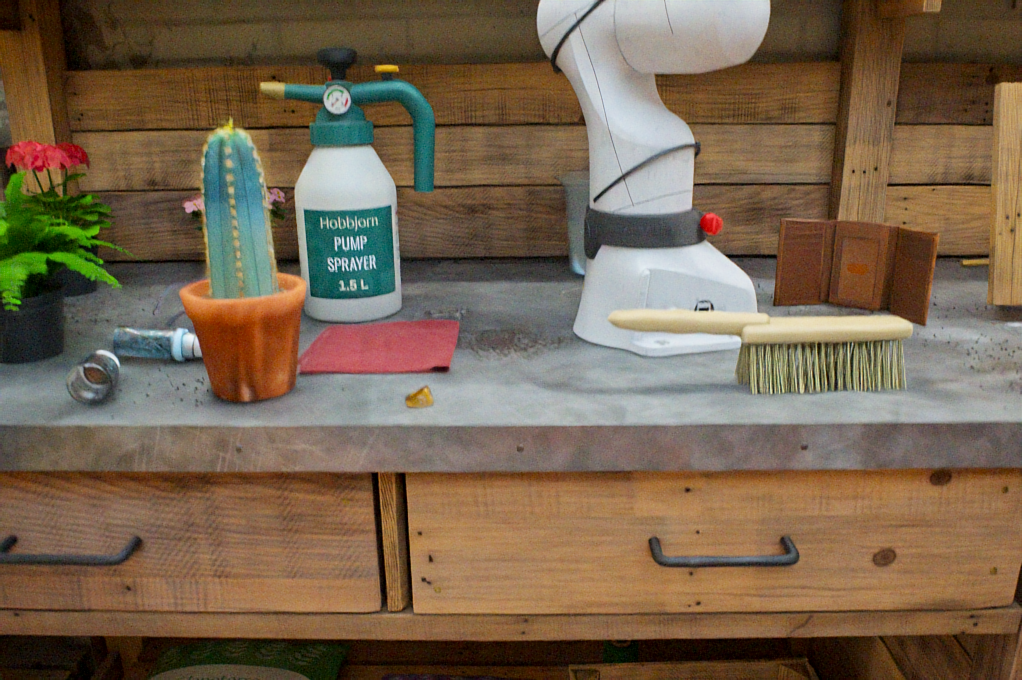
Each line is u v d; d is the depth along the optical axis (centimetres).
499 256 133.5
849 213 126.0
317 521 75.7
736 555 76.4
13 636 156.1
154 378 81.8
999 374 80.6
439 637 79.6
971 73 124.2
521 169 129.4
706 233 91.4
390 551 76.9
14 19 116.9
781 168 128.9
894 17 112.6
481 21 126.5
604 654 138.3
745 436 70.4
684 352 87.2
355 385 79.5
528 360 86.0
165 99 126.6
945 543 75.8
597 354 87.6
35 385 80.1
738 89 125.3
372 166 97.1
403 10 126.0
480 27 126.8
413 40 127.5
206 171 71.0
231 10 126.2
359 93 96.4
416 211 131.4
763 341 75.5
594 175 88.4
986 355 86.1
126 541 76.6
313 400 75.8
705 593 77.7
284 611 78.7
